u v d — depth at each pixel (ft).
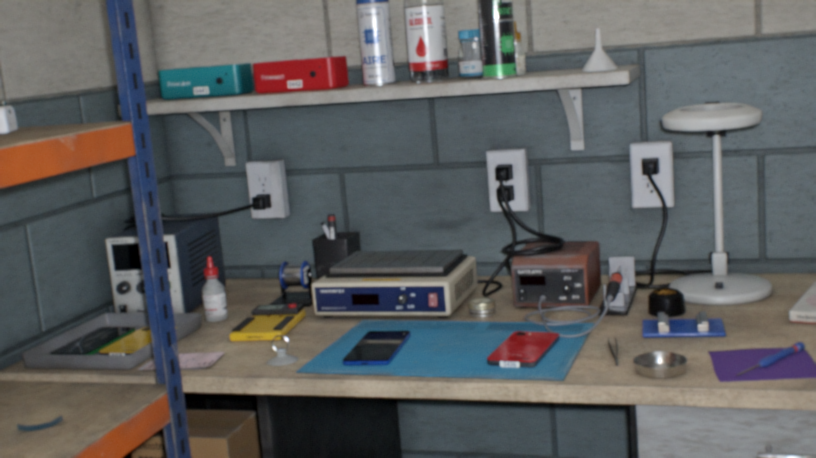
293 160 7.006
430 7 6.116
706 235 6.303
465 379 4.792
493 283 6.514
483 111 6.554
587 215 6.491
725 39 6.063
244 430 6.536
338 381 4.938
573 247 5.988
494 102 6.522
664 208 5.862
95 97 6.464
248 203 7.169
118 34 4.424
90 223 6.381
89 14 6.427
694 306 5.661
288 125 6.965
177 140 7.234
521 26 6.378
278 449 5.316
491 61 5.890
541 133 6.474
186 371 5.268
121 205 6.699
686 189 6.284
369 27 6.249
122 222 6.705
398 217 6.866
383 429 6.841
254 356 5.422
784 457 4.325
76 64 6.289
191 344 5.744
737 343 4.985
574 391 4.602
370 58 6.287
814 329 5.103
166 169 7.226
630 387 4.525
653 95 6.232
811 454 4.308
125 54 4.317
